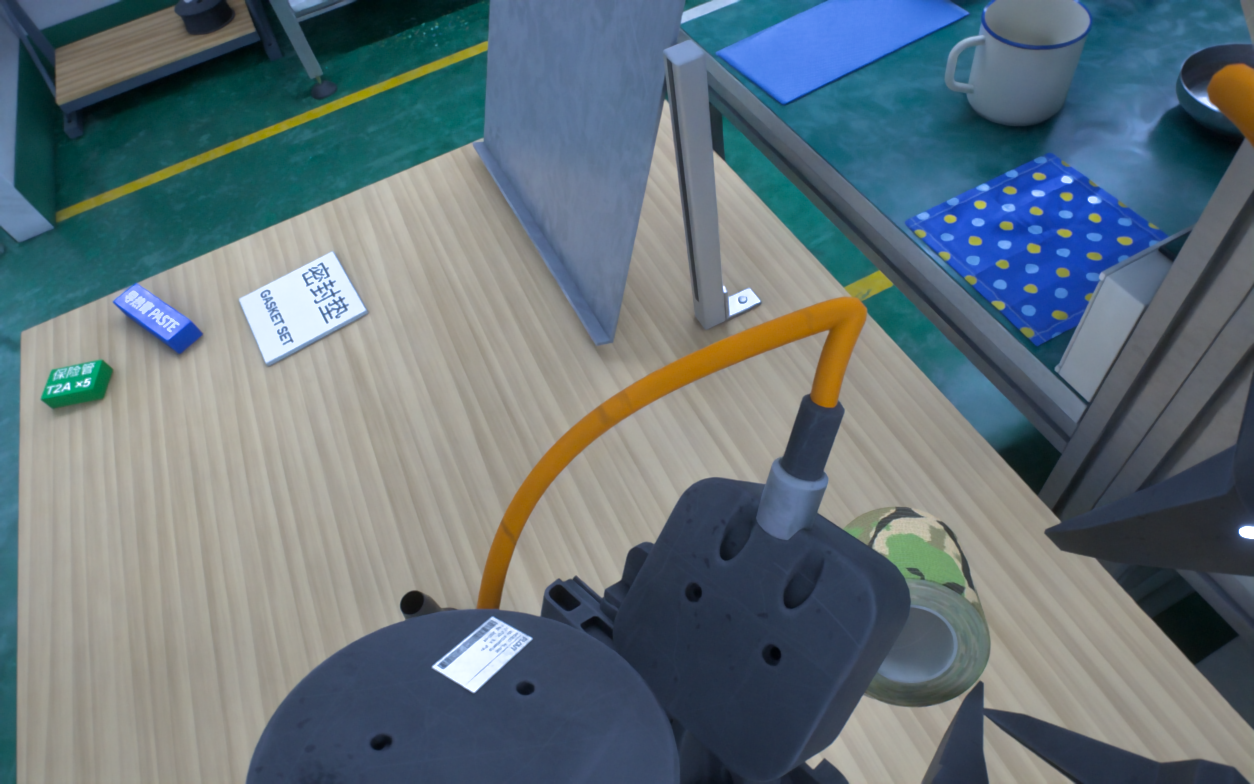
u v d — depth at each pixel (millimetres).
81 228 2146
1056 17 686
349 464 633
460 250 762
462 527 587
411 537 588
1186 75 684
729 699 152
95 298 1967
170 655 558
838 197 716
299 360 707
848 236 732
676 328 670
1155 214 621
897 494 556
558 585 266
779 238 715
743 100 804
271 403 682
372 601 562
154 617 577
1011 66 657
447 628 138
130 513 634
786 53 807
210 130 2341
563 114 638
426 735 117
